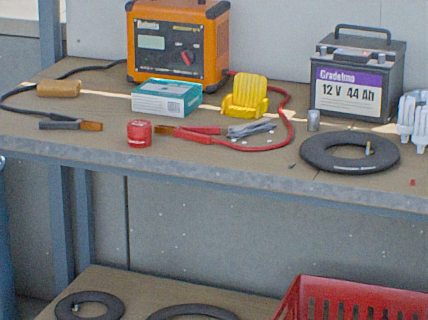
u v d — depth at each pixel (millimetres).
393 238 3092
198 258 3359
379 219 3086
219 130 2614
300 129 2654
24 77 3347
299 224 3186
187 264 3382
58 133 2626
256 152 2514
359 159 2400
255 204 3215
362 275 3173
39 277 3622
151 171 2502
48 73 3067
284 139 2591
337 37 2768
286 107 2801
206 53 2838
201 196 3273
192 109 2768
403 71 2783
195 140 2574
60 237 3431
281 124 2685
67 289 3283
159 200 3332
